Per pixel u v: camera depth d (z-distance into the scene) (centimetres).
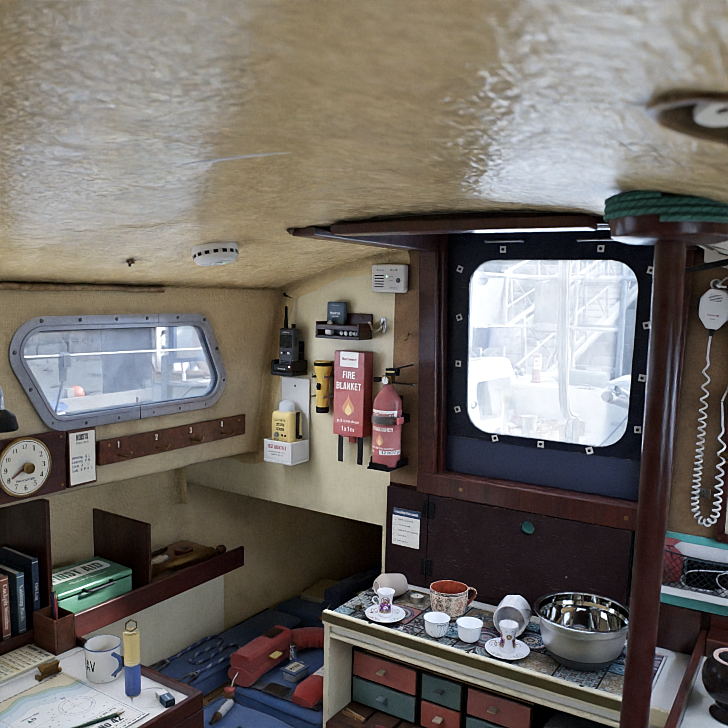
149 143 78.5
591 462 184.8
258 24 36.4
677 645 171.6
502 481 196.2
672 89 34.8
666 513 84.0
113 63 47.8
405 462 208.4
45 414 169.0
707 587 166.0
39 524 181.5
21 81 54.1
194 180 100.3
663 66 31.2
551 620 161.2
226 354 217.3
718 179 59.5
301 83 48.7
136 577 216.8
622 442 180.2
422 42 35.1
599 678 159.8
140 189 104.3
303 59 42.3
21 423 164.7
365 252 199.8
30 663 166.7
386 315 210.1
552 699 158.3
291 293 228.1
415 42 35.3
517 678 160.6
